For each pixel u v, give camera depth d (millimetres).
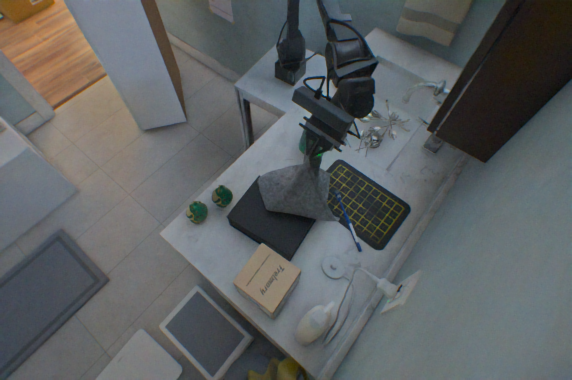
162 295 1637
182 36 2421
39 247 1748
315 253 861
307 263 848
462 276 334
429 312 356
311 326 616
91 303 1618
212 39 2183
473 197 534
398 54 1245
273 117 2210
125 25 1524
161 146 2092
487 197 450
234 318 1583
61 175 1748
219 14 1943
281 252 796
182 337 1417
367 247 869
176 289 1651
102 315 1590
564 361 142
